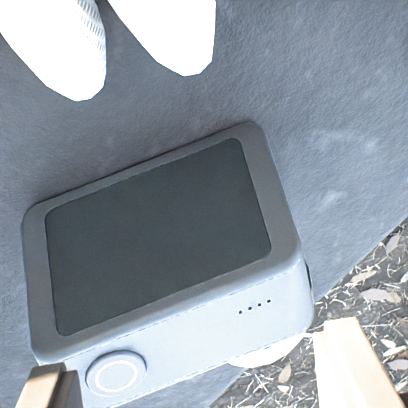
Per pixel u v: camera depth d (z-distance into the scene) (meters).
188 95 0.241
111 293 0.228
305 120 0.256
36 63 0.200
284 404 1.312
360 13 0.237
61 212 0.247
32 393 0.139
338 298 1.187
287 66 0.242
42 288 0.234
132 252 0.233
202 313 0.224
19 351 0.289
